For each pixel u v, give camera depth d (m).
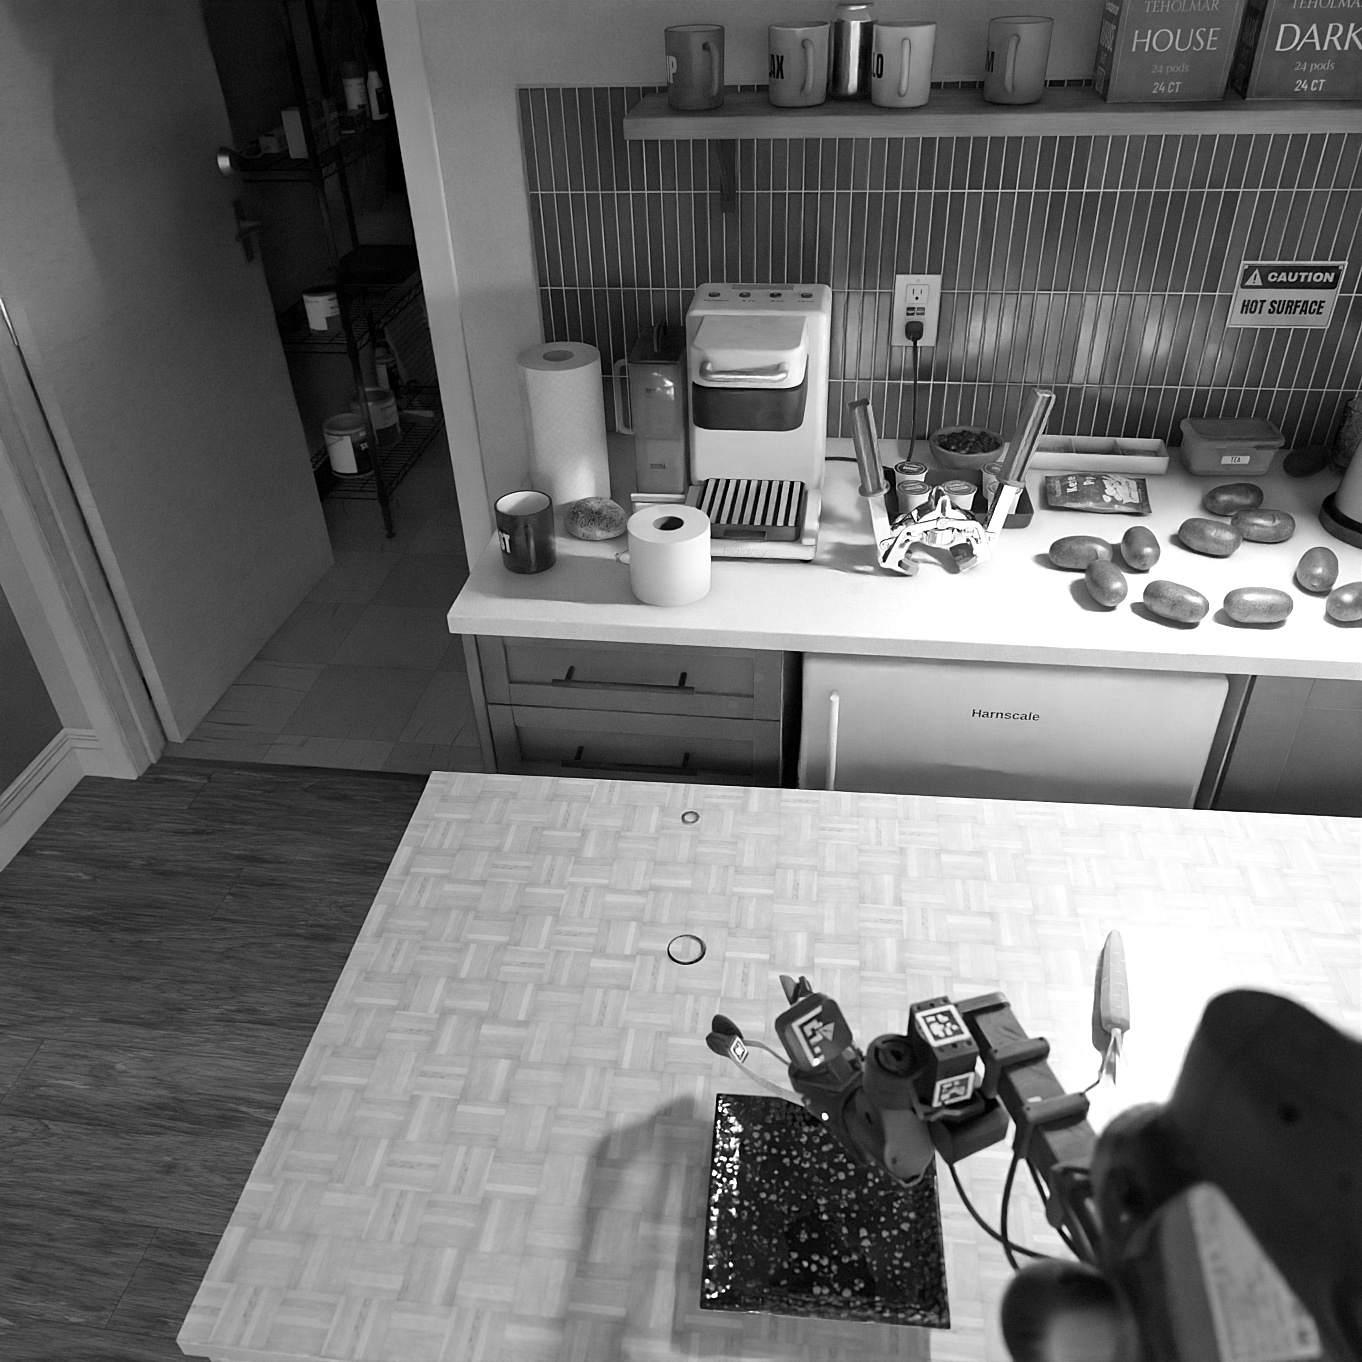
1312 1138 0.351
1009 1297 0.454
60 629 2.486
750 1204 1.056
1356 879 1.370
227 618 2.977
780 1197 1.061
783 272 1.840
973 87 1.650
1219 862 1.401
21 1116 1.993
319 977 2.220
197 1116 1.980
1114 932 1.288
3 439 2.241
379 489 3.573
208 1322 0.998
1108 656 1.446
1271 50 1.462
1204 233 1.717
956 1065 0.835
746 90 1.695
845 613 1.526
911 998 1.252
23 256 2.196
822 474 1.726
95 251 2.389
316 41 3.656
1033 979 1.267
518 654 1.640
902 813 1.492
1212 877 1.381
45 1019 2.162
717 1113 1.120
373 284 3.741
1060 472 1.844
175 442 2.705
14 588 2.456
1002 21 1.532
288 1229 1.064
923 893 1.377
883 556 1.586
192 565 2.809
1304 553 1.543
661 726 1.668
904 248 1.792
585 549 1.694
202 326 2.775
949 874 1.401
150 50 2.512
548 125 1.765
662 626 1.519
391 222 4.371
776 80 1.559
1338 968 1.264
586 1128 1.137
